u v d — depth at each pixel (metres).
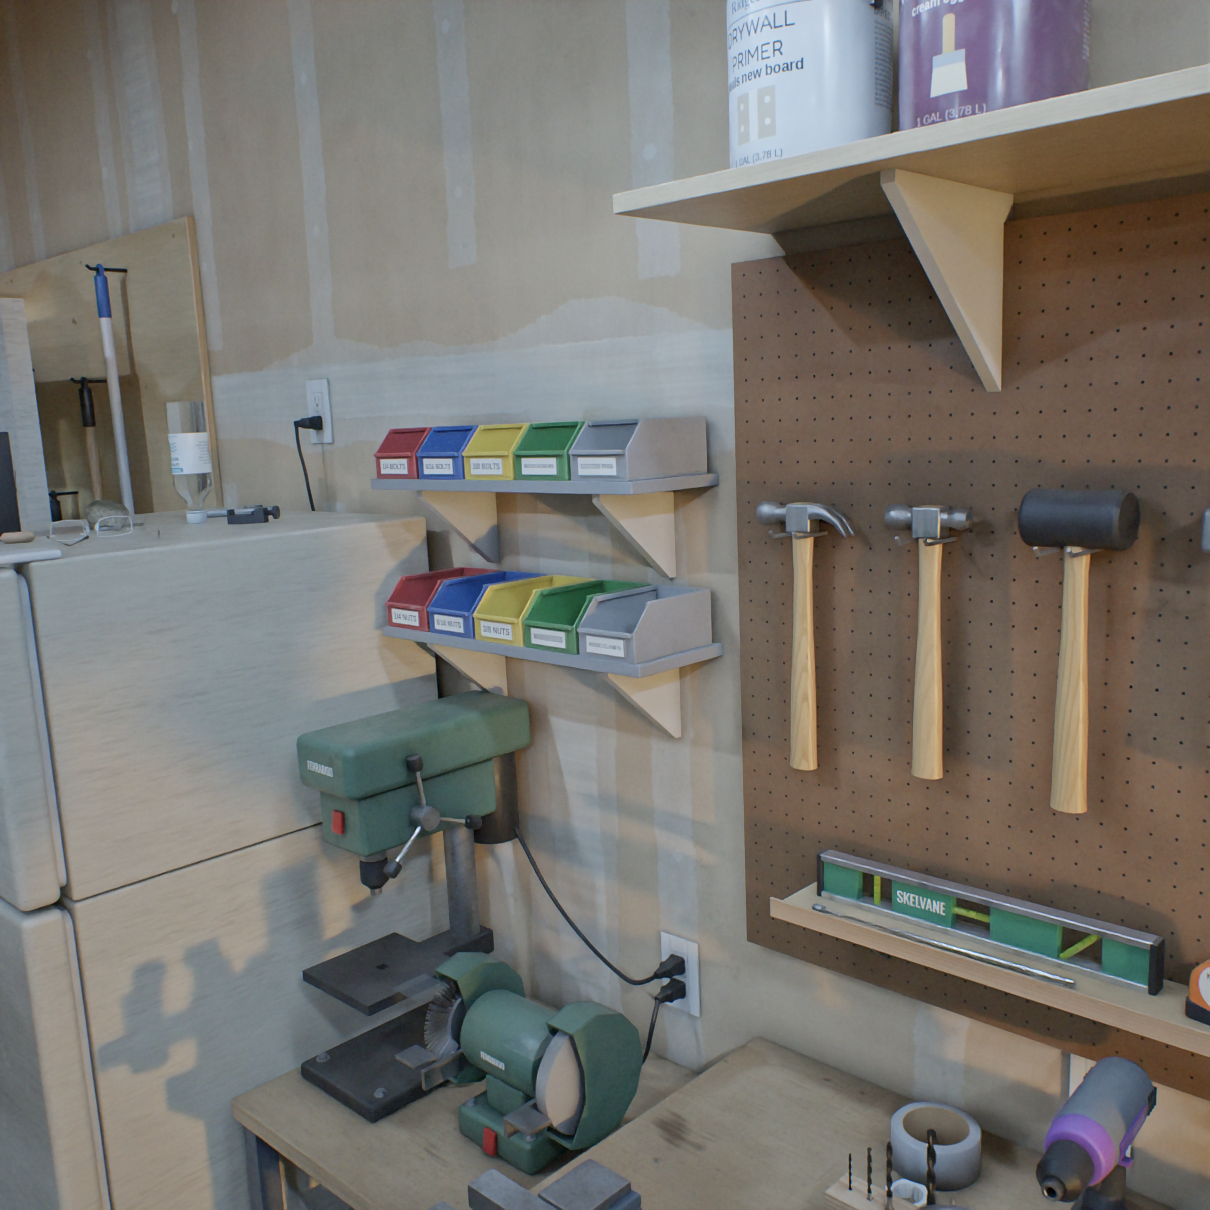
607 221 1.619
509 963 2.048
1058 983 1.223
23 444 2.347
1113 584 1.198
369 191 1.973
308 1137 1.644
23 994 1.579
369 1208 1.506
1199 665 1.153
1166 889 1.211
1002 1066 1.403
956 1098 1.455
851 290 1.351
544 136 1.676
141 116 2.463
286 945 1.826
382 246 1.972
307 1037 1.871
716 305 1.514
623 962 1.842
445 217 1.851
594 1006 1.538
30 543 1.764
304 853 1.834
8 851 1.527
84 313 2.761
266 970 1.805
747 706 1.557
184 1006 1.712
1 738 1.495
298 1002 1.852
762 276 1.432
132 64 2.454
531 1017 1.568
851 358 1.366
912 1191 1.308
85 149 2.662
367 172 1.968
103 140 2.596
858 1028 1.543
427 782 1.729
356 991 1.696
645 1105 1.684
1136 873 1.230
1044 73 1.006
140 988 1.660
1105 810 1.242
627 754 1.761
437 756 1.719
